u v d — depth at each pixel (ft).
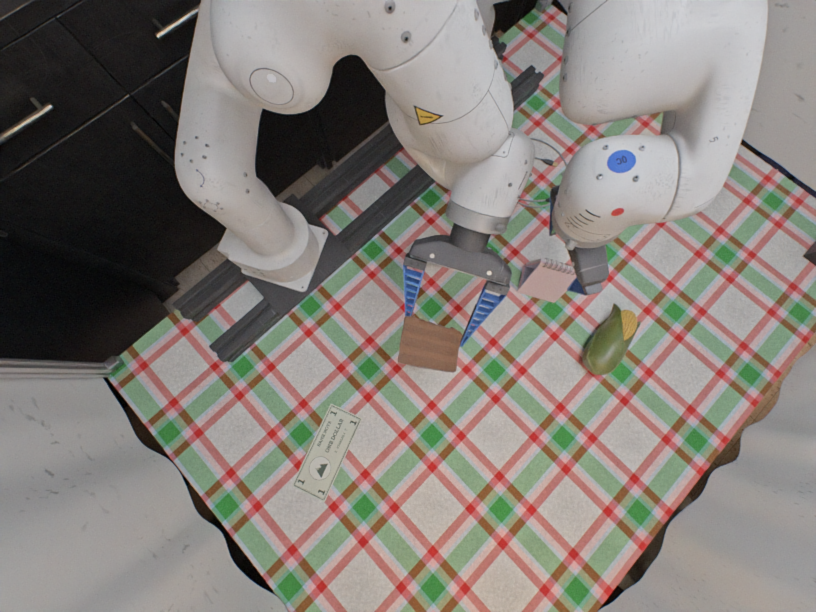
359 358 2.041
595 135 2.373
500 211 1.185
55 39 2.100
